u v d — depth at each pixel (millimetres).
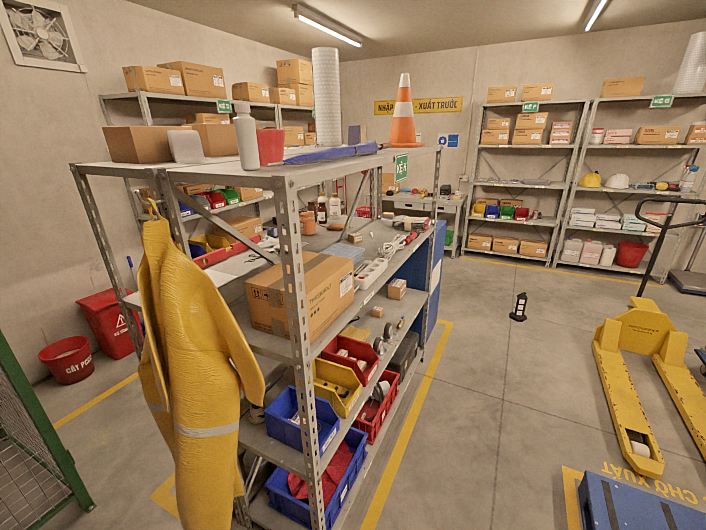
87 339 2425
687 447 1832
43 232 2280
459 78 4235
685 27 3232
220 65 3311
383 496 1606
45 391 2298
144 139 1026
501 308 3250
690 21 3205
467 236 4907
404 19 2999
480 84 4156
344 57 4527
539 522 1493
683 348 2309
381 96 4753
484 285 3728
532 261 4372
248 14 2812
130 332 1281
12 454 1853
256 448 1184
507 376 2363
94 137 2454
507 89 3688
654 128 3269
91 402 2197
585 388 2247
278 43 3754
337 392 1424
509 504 1565
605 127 3767
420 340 2534
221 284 1325
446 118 4474
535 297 3449
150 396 1109
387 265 1461
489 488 1635
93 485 1681
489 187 4548
